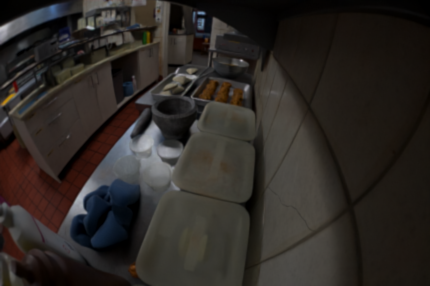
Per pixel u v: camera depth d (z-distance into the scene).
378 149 0.067
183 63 3.722
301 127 0.213
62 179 1.218
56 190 1.111
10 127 1.223
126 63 2.160
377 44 0.055
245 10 0.416
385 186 0.056
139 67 2.203
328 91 0.143
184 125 0.491
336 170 0.116
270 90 0.487
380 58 0.056
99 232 0.243
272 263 0.184
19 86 1.218
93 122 1.587
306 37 0.202
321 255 0.098
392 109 0.053
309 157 0.174
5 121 1.054
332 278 0.071
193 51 5.718
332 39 0.125
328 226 0.106
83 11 1.822
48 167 1.011
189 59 3.966
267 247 0.223
